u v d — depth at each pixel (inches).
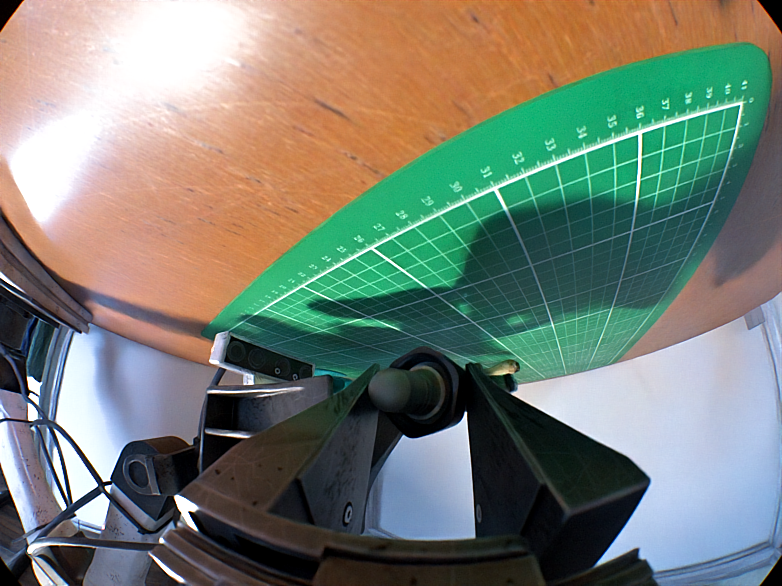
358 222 3.20
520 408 2.23
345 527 2.01
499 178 2.42
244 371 6.14
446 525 20.98
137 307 7.13
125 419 13.62
